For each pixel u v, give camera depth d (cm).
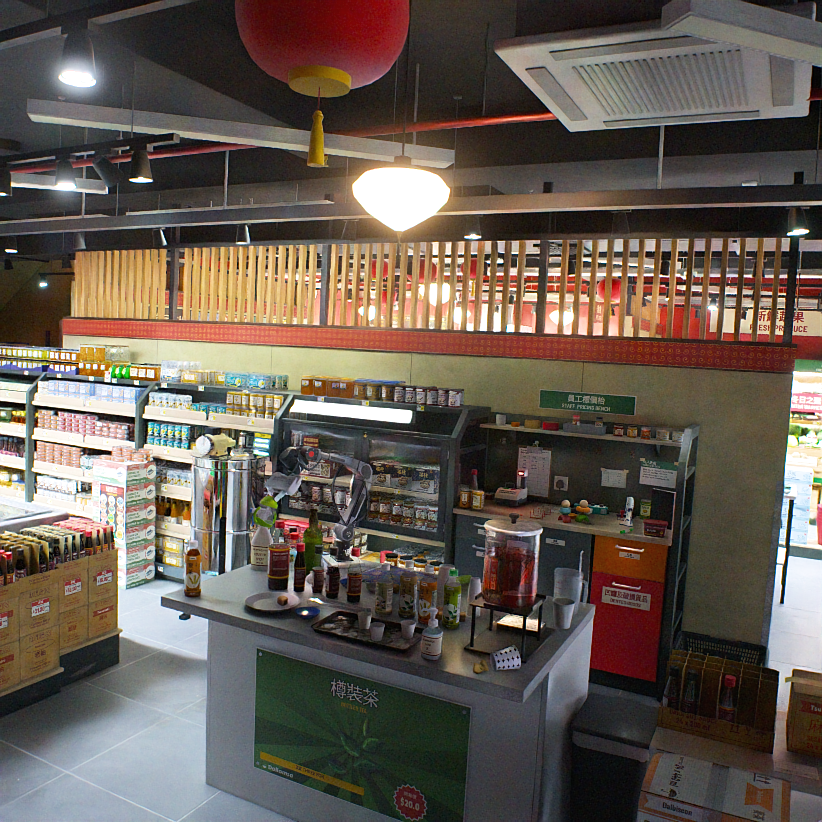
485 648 240.6
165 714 361.4
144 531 549.6
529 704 239.7
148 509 551.6
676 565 392.5
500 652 225.7
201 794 297.9
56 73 402.6
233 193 541.6
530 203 343.8
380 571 319.6
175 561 558.9
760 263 419.3
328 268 552.0
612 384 458.9
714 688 244.1
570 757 275.5
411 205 261.0
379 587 266.6
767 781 208.9
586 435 447.0
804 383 1107.7
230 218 422.8
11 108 469.4
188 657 429.2
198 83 325.4
